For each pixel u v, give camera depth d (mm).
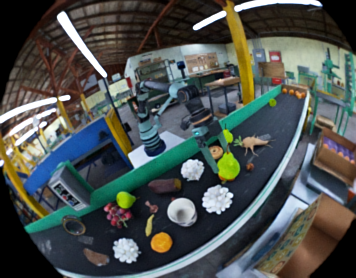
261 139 601
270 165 439
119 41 4473
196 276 450
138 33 3801
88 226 322
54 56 2085
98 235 289
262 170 435
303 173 514
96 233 297
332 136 366
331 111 1465
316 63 1755
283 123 654
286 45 2519
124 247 211
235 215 319
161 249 224
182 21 3187
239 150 586
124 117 5532
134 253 210
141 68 3682
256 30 3054
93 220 361
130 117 5099
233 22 1252
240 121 827
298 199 416
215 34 4108
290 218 316
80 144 906
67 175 296
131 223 361
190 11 2438
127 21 2749
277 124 667
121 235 308
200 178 507
